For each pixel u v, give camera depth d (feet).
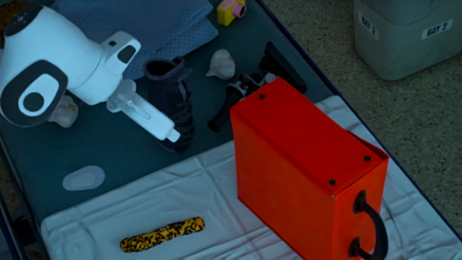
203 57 5.962
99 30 6.046
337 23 9.304
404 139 8.160
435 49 8.583
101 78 4.303
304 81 5.580
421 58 8.583
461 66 8.764
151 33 6.002
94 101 4.380
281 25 6.759
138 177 5.283
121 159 5.386
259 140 4.429
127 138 5.503
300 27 9.295
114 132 5.543
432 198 7.683
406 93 8.556
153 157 5.384
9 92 4.101
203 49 6.017
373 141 5.360
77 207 5.145
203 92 5.736
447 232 4.876
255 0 7.010
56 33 4.130
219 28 6.156
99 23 6.132
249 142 4.544
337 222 4.258
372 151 4.304
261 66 5.768
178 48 5.859
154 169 5.318
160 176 5.269
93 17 6.174
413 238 4.863
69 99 5.571
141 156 5.395
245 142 4.586
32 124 4.227
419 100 8.483
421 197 5.058
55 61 4.168
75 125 5.604
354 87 8.652
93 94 4.338
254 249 4.876
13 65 4.116
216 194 5.152
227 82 5.787
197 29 5.930
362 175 4.145
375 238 4.744
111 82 4.338
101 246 4.948
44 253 5.515
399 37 8.141
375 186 4.307
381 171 4.241
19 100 4.106
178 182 5.230
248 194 4.943
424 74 8.718
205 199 5.132
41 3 6.453
